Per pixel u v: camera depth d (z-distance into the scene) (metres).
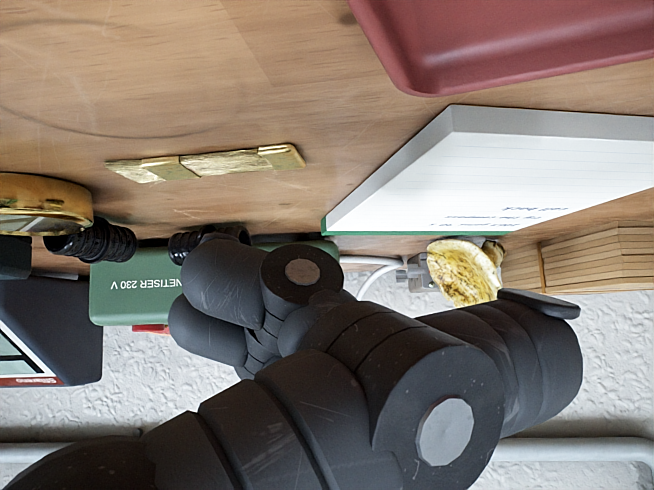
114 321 0.296
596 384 0.522
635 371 0.518
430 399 0.067
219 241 0.126
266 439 0.061
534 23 0.091
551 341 0.082
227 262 0.120
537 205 0.224
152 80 0.115
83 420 0.602
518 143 0.142
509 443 0.507
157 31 0.096
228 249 0.123
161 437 0.063
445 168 0.163
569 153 0.153
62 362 0.439
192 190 0.207
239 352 0.140
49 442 0.604
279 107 0.132
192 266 0.121
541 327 0.083
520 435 0.526
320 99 0.128
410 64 0.097
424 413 0.066
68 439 0.601
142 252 0.301
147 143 0.153
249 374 0.145
